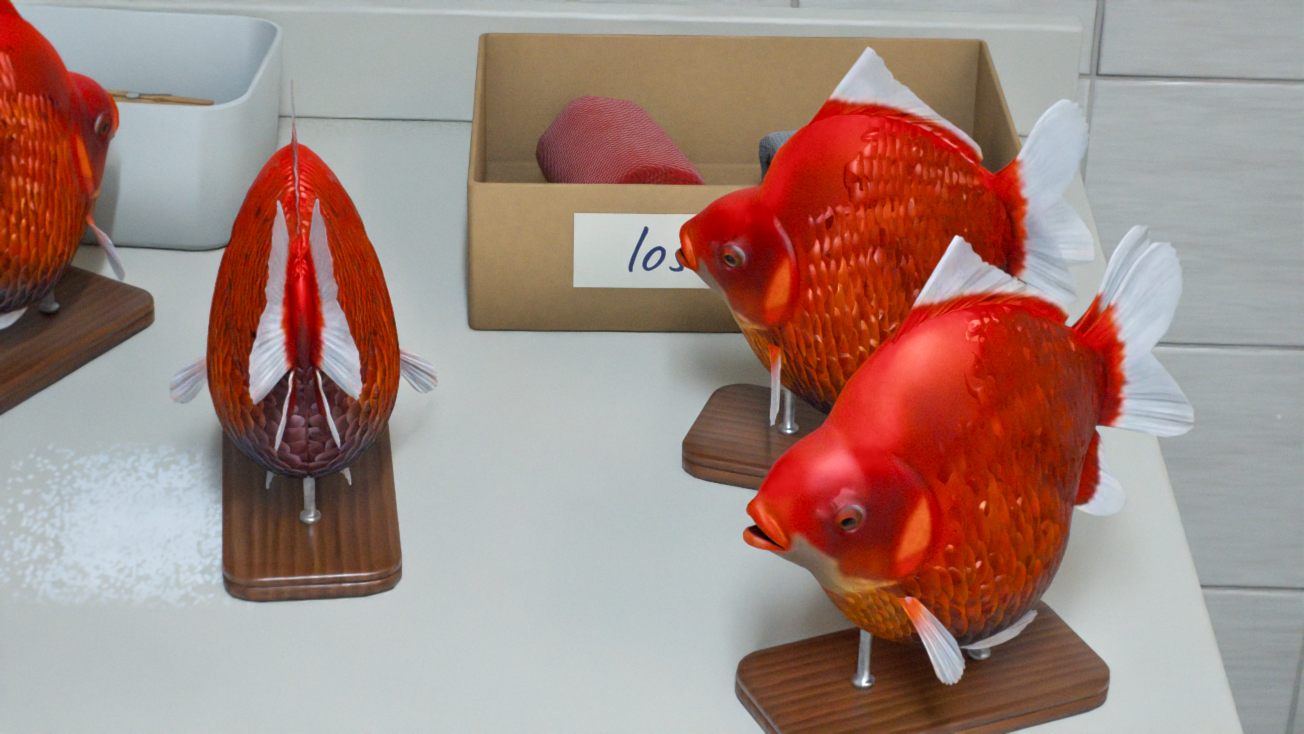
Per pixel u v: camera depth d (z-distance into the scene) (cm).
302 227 98.2
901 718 95.7
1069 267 128.3
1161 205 146.6
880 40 133.4
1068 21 138.6
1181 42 142.2
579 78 134.0
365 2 138.7
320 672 99.0
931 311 91.1
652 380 118.1
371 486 108.0
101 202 126.2
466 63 139.4
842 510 90.9
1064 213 133.3
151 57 133.7
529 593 103.7
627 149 124.4
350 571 102.8
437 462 111.8
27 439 112.7
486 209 118.7
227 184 125.8
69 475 110.3
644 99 134.6
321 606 102.6
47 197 112.9
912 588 92.7
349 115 140.8
